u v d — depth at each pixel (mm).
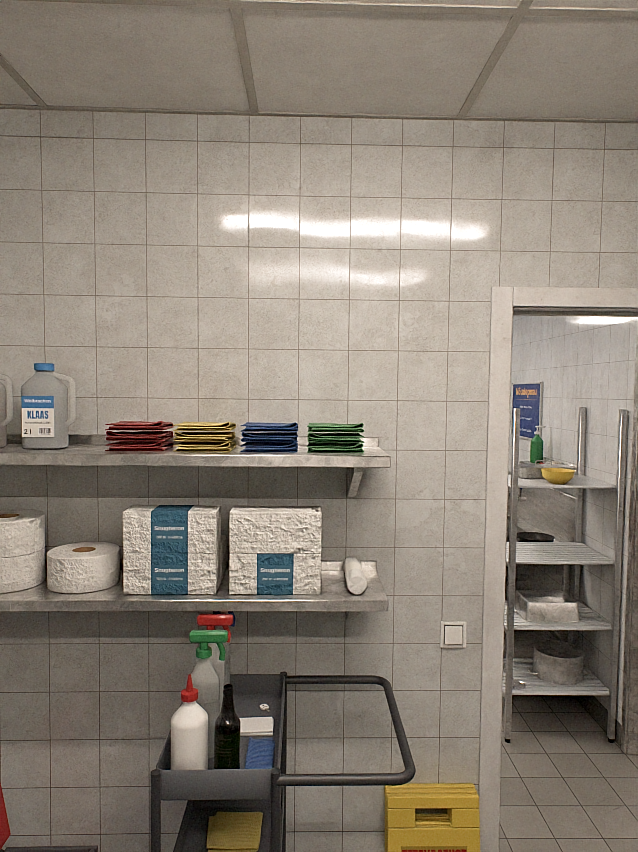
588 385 3647
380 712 1943
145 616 1905
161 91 1694
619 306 1874
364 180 1843
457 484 1906
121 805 1939
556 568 4083
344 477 1895
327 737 1944
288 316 1861
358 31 1403
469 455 1901
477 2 1297
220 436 1713
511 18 1345
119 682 1916
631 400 3168
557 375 4094
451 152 1845
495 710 1940
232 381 1869
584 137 1852
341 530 1905
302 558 1665
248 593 1667
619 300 1873
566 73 1579
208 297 1852
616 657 3262
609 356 3401
